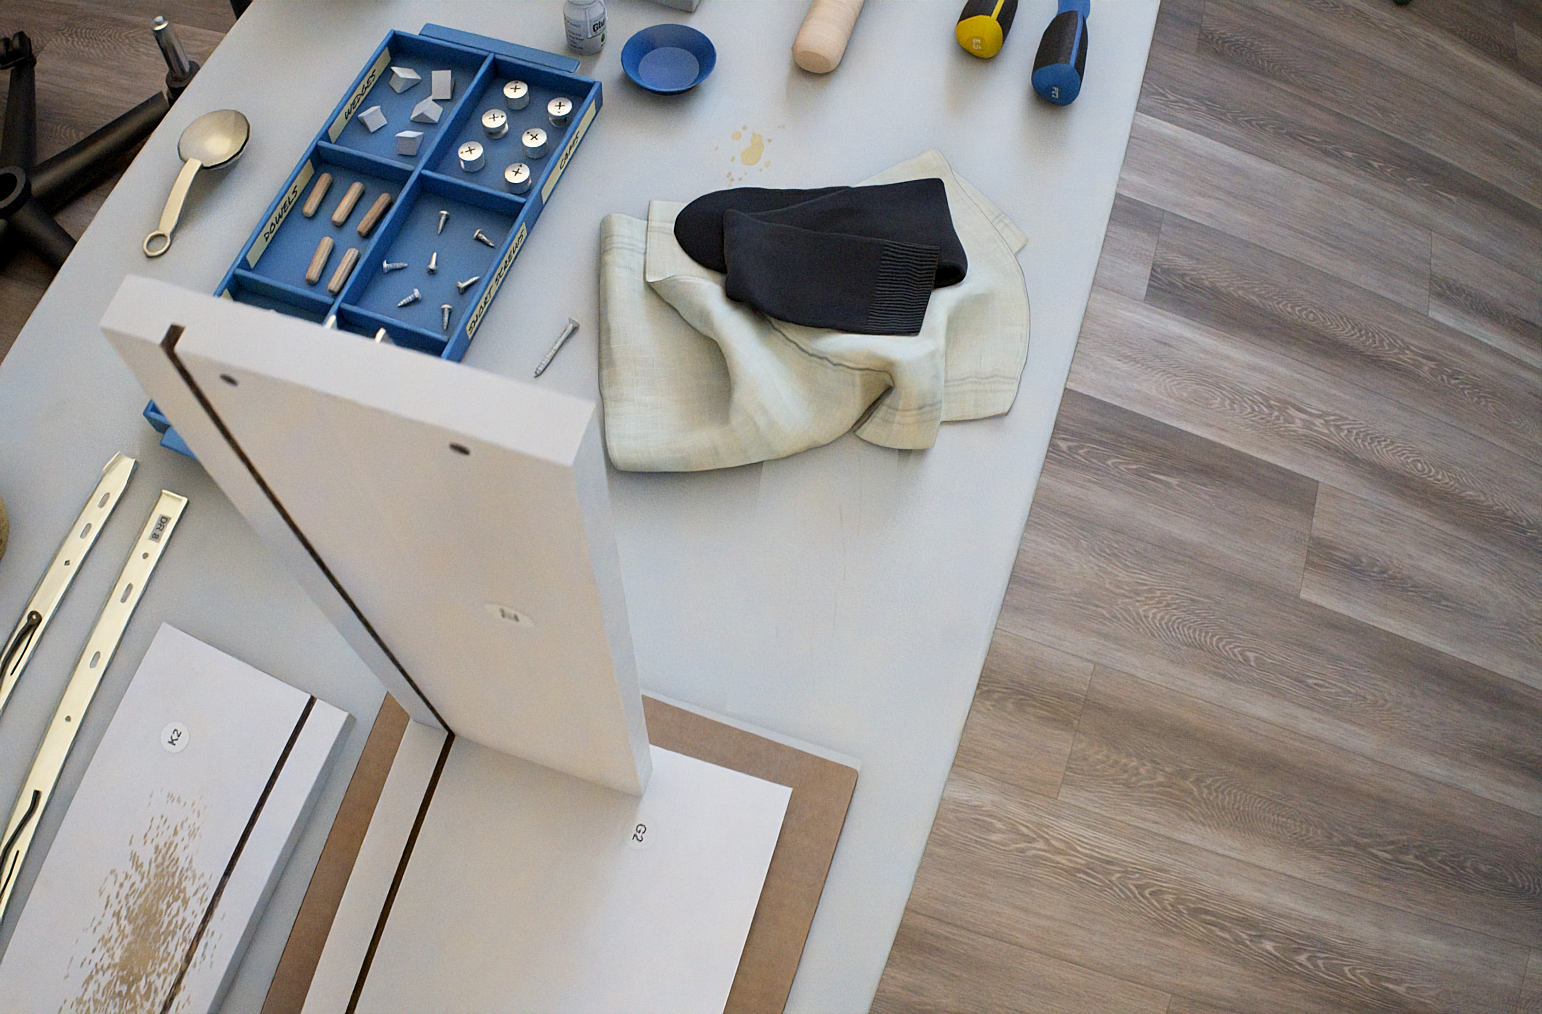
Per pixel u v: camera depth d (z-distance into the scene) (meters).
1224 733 1.370
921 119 0.763
